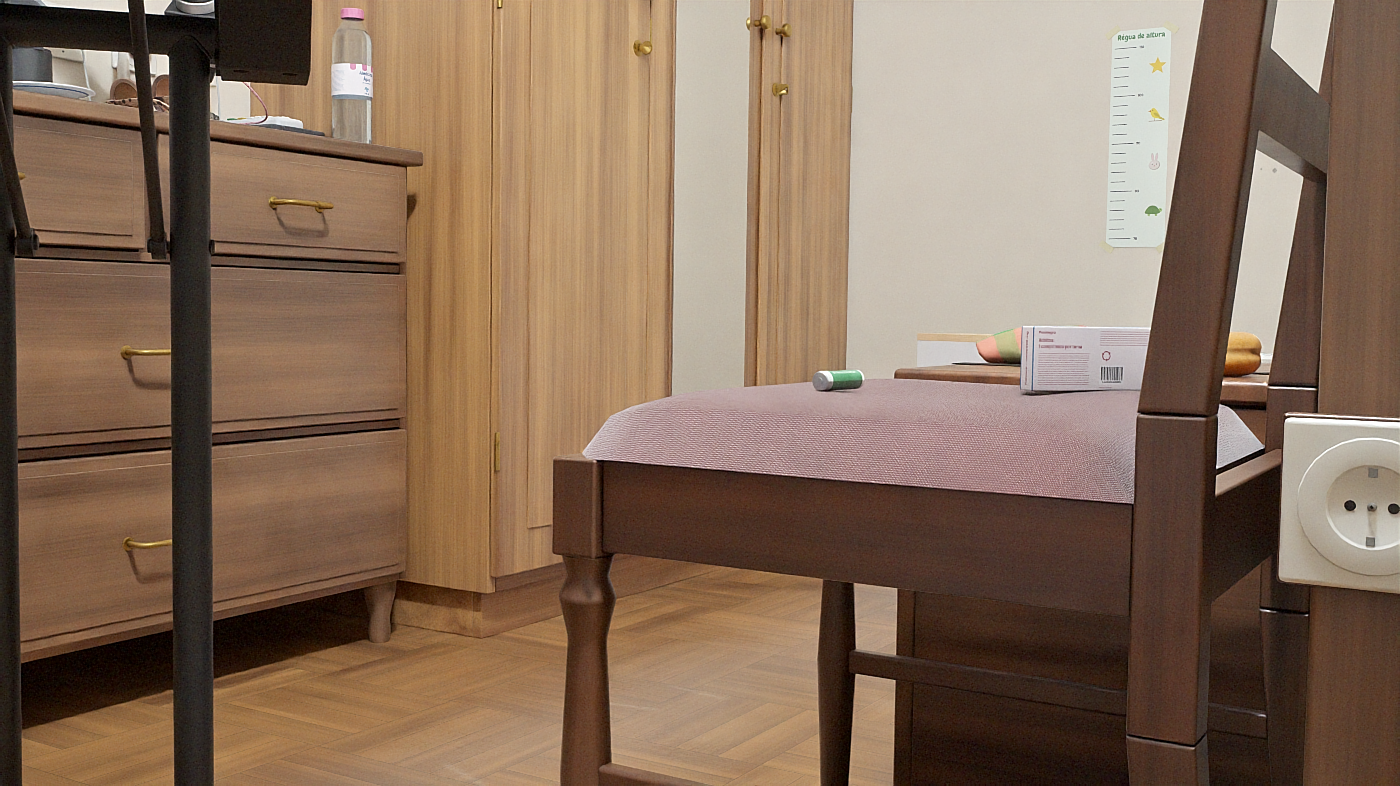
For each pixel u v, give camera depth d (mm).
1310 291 1093
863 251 3243
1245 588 1210
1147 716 769
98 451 1751
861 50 3225
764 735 1759
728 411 934
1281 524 692
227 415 1895
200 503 901
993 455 825
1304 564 687
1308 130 928
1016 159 3042
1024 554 807
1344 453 674
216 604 1896
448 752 1674
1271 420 1112
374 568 2145
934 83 3135
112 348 1739
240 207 1898
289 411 1987
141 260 1793
